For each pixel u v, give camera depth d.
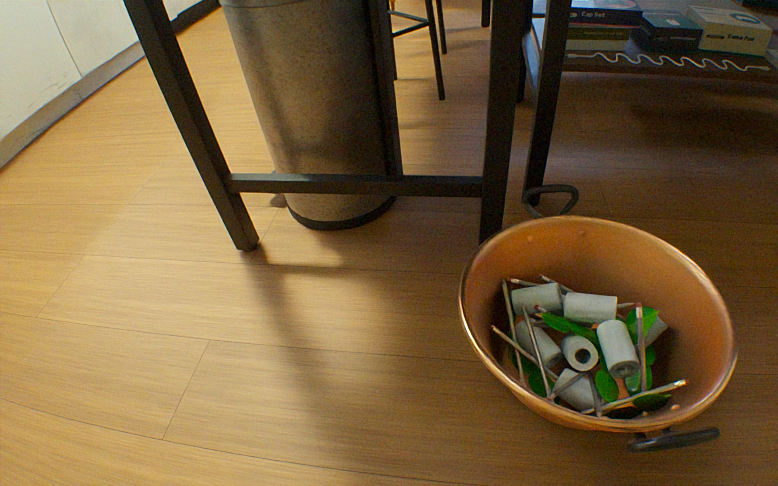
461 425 0.608
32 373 0.708
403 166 1.094
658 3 1.263
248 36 0.650
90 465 0.585
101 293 0.845
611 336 0.590
